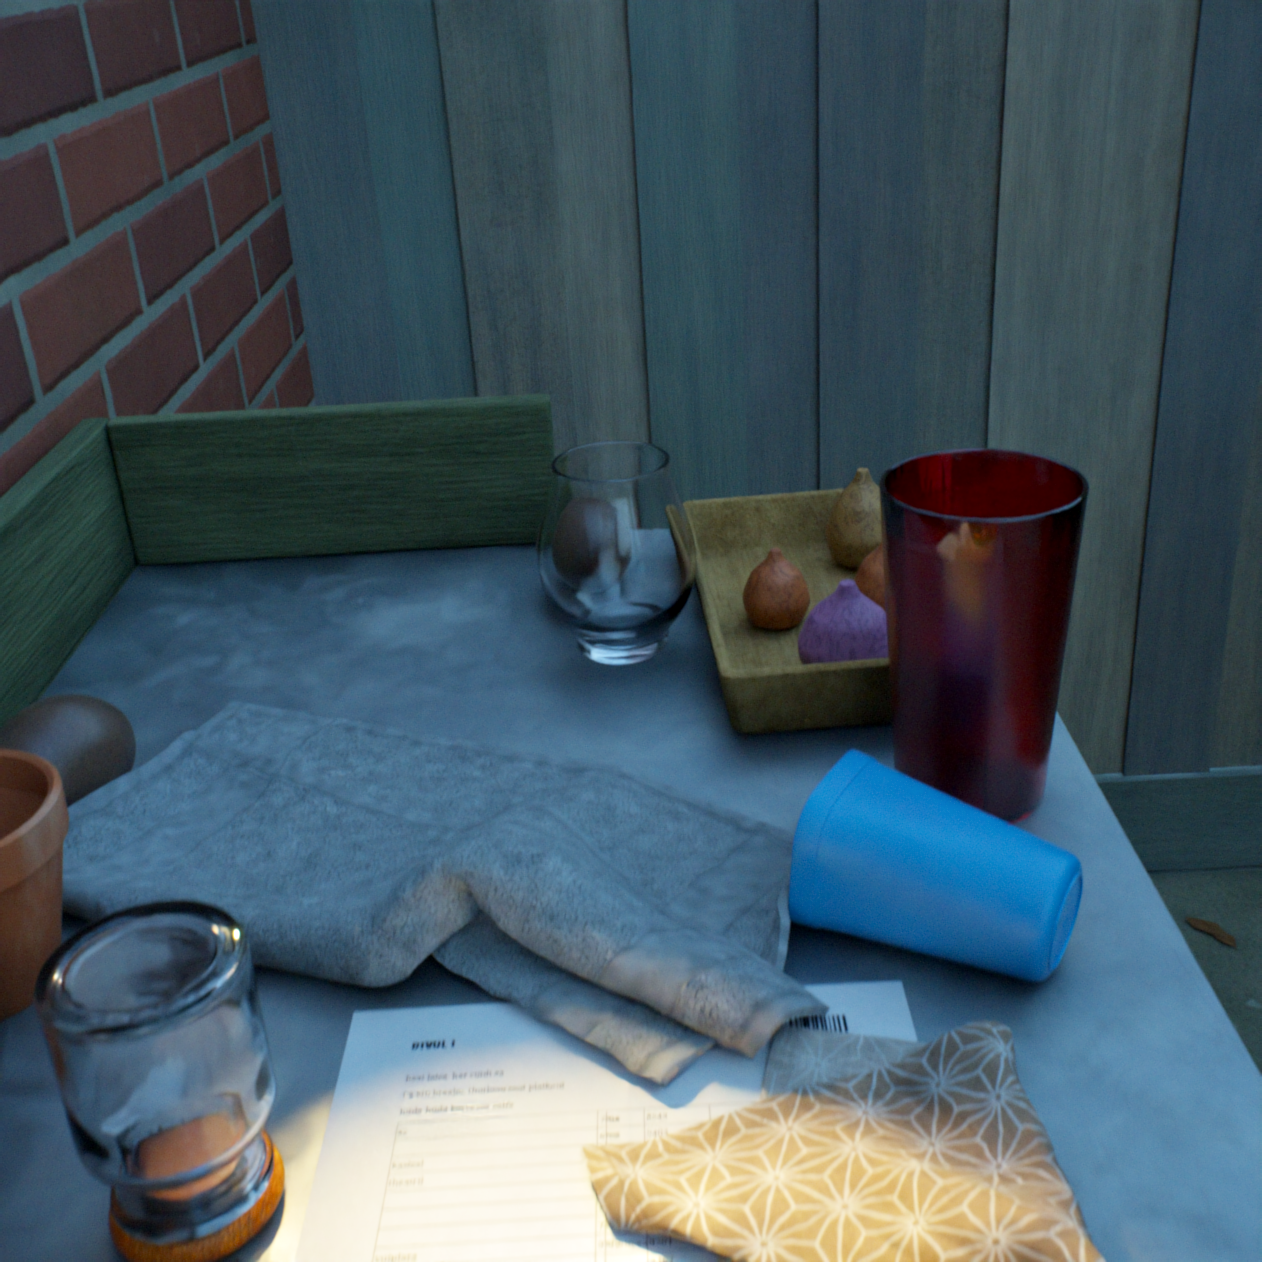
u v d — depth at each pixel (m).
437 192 1.635
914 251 1.661
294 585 0.938
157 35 1.199
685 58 1.573
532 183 1.623
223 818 0.681
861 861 0.559
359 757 0.731
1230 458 1.772
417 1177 0.491
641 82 1.582
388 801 0.693
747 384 1.732
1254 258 1.673
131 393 1.080
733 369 1.714
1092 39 1.573
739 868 0.629
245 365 1.394
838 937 0.590
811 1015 0.538
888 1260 0.433
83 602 0.888
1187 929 1.904
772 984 0.537
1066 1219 0.430
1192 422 1.752
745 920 0.597
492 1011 0.562
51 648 0.838
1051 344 1.709
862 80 1.585
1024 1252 0.419
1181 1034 0.532
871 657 0.741
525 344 1.698
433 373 1.720
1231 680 1.907
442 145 1.614
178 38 1.255
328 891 0.622
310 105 1.587
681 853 0.642
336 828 0.668
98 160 1.047
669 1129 0.503
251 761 0.712
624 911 0.568
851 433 1.749
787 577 0.813
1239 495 1.792
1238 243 1.665
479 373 1.711
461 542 0.974
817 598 0.864
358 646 0.853
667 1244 0.461
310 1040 0.554
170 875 0.638
